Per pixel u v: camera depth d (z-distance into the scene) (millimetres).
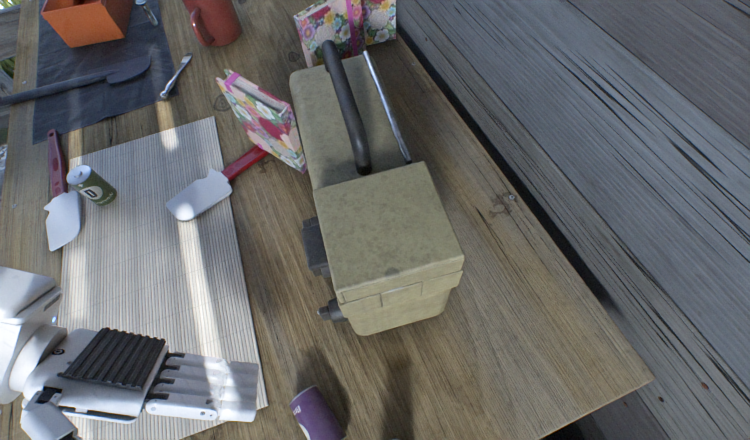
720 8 275
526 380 416
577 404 402
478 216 519
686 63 311
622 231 446
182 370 361
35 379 292
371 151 399
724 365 387
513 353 431
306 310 474
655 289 433
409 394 419
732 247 332
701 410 436
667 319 433
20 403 447
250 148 611
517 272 476
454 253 308
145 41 772
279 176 579
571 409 400
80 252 538
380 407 415
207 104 669
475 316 454
